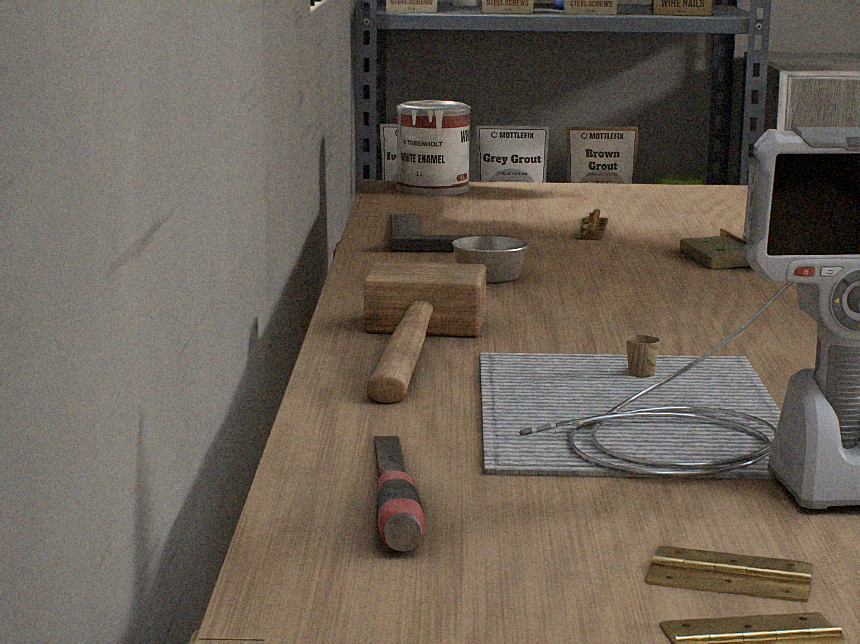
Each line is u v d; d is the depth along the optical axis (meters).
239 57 1.532
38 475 0.813
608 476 1.242
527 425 1.347
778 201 1.130
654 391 1.445
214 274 1.394
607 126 3.534
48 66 0.821
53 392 0.841
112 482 0.990
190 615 1.293
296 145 2.083
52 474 0.842
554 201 2.387
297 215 2.109
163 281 1.152
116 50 0.983
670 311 1.748
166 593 1.183
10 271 0.757
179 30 1.203
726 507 1.180
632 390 1.447
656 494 1.205
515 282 1.874
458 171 2.432
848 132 1.121
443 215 2.271
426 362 1.544
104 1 0.948
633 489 1.215
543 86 3.516
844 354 1.173
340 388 1.459
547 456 1.272
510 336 1.640
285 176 1.956
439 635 0.969
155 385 1.127
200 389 1.327
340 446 1.303
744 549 1.104
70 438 0.880
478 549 1.099
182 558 1.251
